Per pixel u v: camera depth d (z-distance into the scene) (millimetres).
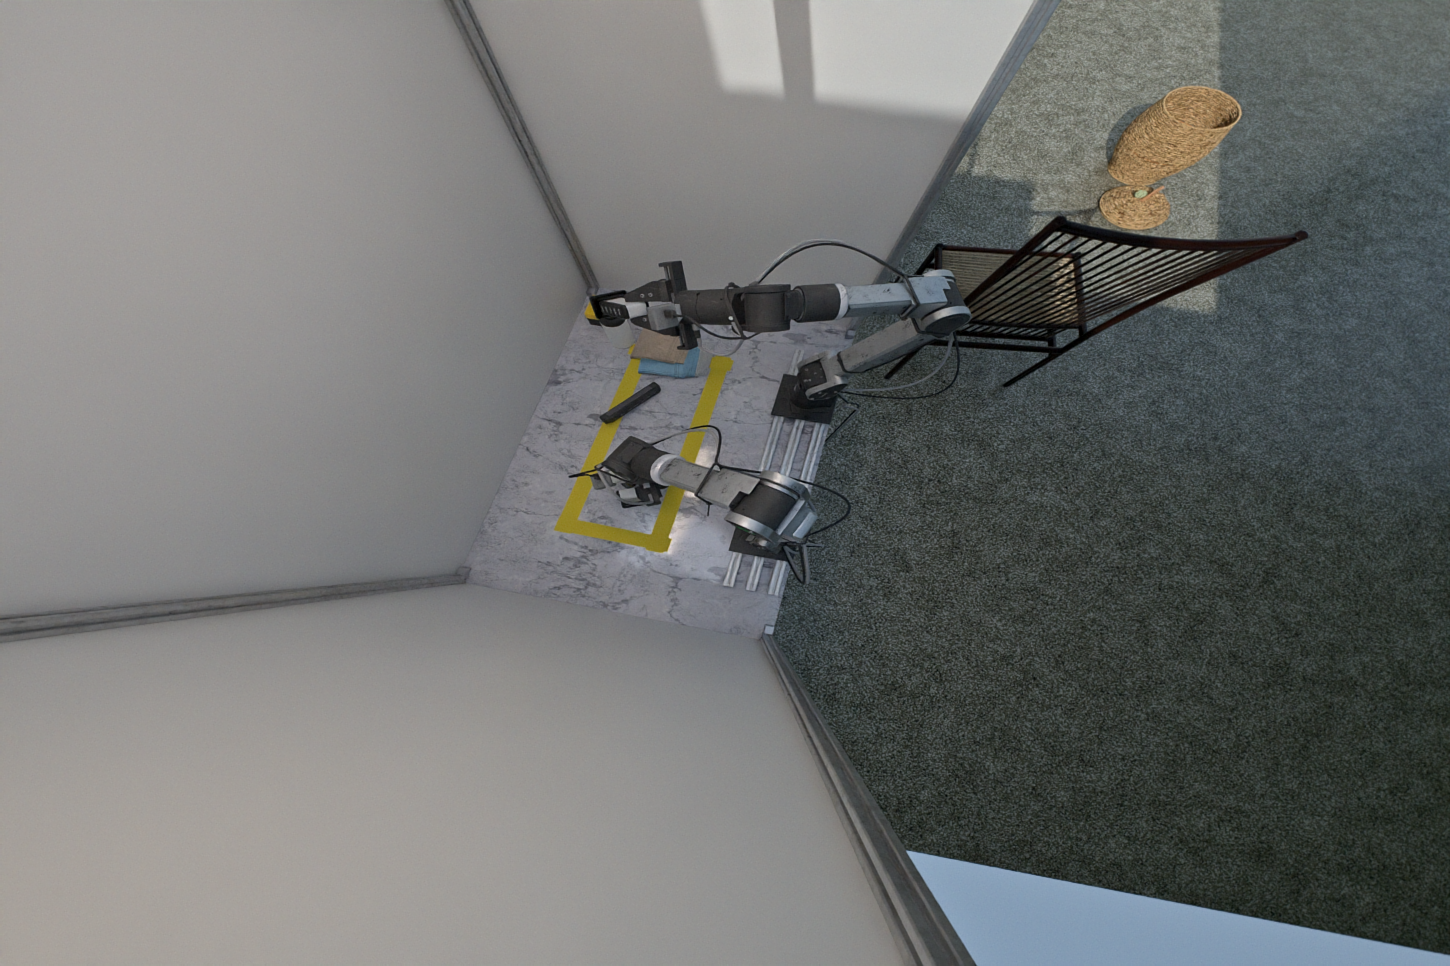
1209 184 2213
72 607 386
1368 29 2500
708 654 717
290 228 457
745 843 264
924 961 188
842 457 1840
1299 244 2122
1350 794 1534
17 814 193
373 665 425
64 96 304
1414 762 1560
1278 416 1894
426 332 670
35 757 228
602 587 953
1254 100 2359
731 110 625
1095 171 2231
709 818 282
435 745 308
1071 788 1535
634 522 989
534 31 570
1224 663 1641
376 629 534
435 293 663
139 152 344
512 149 725
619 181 788
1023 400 1909
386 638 509
